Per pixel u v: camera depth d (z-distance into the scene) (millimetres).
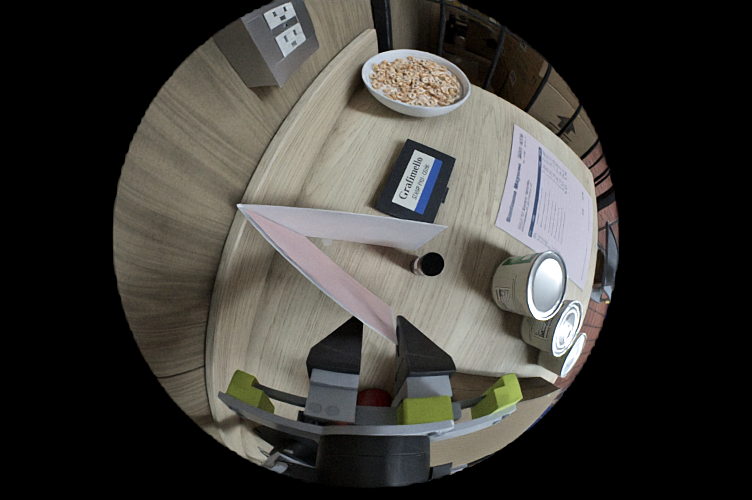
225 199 187
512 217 261
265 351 264
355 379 88
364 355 254
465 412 134
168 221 118
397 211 263
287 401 84
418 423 60
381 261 271
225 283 192
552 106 323
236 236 198
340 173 294
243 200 203
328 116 278
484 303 250
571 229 245
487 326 244
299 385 252
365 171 291
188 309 159
